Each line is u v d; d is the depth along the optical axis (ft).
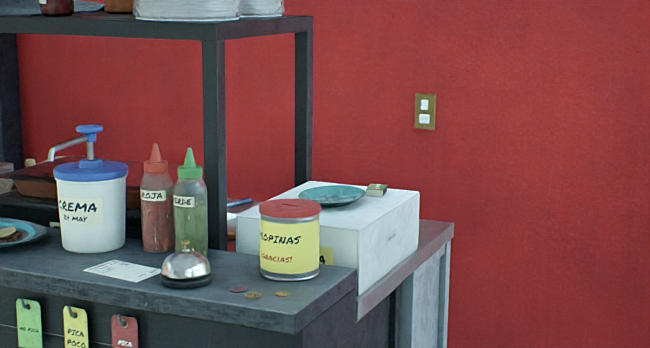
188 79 11.518
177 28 5.701
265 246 5.250
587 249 9.660
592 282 9.697
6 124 12.616
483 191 10.057
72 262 5.537
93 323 5.368
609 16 9.159
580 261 9.715
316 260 5.304
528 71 9.612
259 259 5.633
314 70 10.716
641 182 9.299
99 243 5.712
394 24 10.180
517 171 9.849
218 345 5.064
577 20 9.303
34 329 5.492
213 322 5.049
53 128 12.644
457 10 9.836
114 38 11.918
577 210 9.636
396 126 10.380
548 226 9.802
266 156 11.207
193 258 5.125
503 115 9.811
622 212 9.434
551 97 9.552
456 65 9.946
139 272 5.350
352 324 5.505
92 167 5.726
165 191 5.662
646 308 9.494
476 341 10.400
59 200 5.726
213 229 5.864
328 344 5.187
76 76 12.306
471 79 9.899
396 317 6.471
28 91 12.729
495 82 9.788
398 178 10.479
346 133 10.673
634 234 9.418
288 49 10.819
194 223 5.532
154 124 11.871
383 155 10.513
